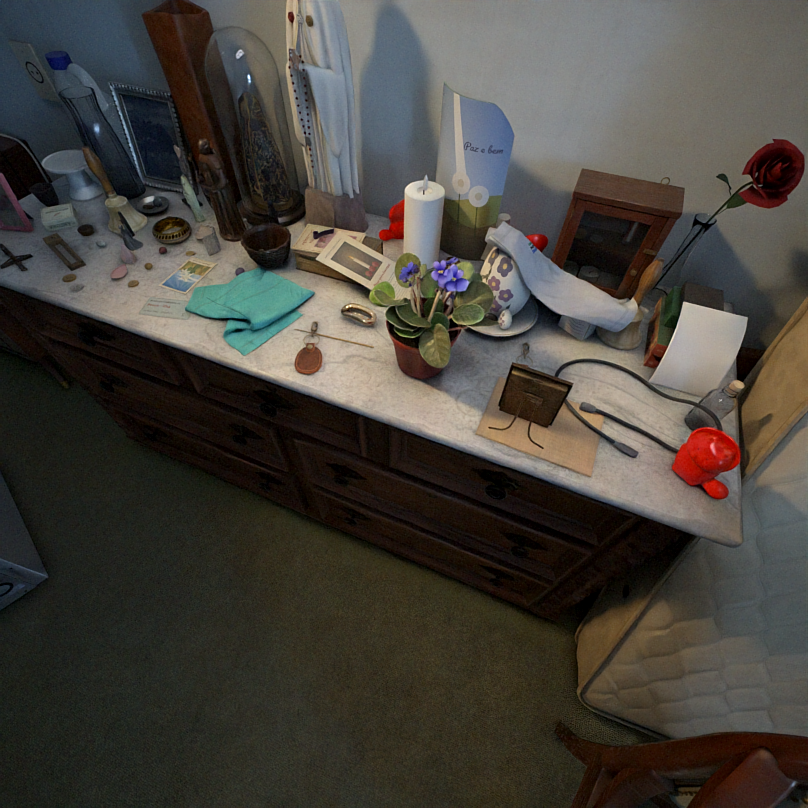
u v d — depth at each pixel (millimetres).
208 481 1507
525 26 682
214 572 1332
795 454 614
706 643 850
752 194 609
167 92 927
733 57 623
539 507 795
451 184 822
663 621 855
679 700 958
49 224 955
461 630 1248
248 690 1158
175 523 1419
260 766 1070
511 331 783
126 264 904
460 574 1239
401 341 668
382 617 1265
